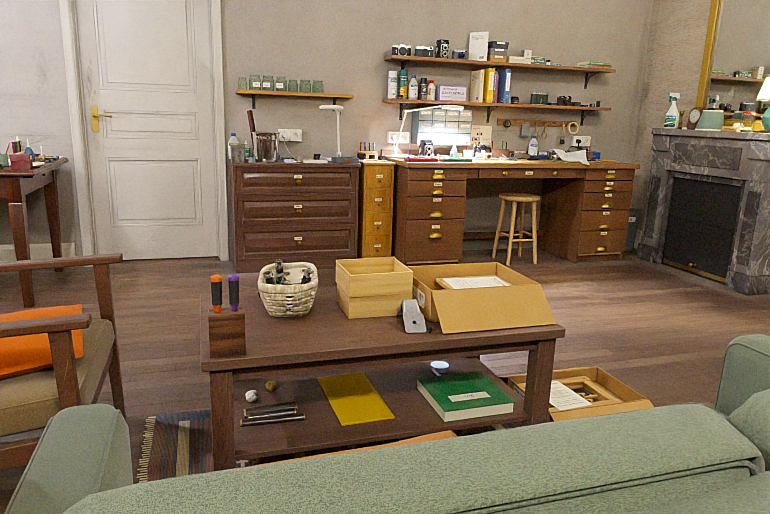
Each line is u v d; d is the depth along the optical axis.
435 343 1.708
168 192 4.210
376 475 0.474
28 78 3.695
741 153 3.869
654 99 4.930
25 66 3.675
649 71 4.971
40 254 3.938
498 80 4.566
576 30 4.742
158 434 1.990
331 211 4.092
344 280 1.884
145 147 4.090
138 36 3.922
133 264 4.140
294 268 2.058
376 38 4.282
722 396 1.428
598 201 4.485
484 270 2.213
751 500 0.525
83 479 0.786
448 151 4.634
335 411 1.900
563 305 3.534
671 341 3.005
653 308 3.532
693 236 4.351
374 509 0.445
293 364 1.634
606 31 4.825
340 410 1.907
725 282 4.017
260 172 3.889
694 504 0.517
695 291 3.922
